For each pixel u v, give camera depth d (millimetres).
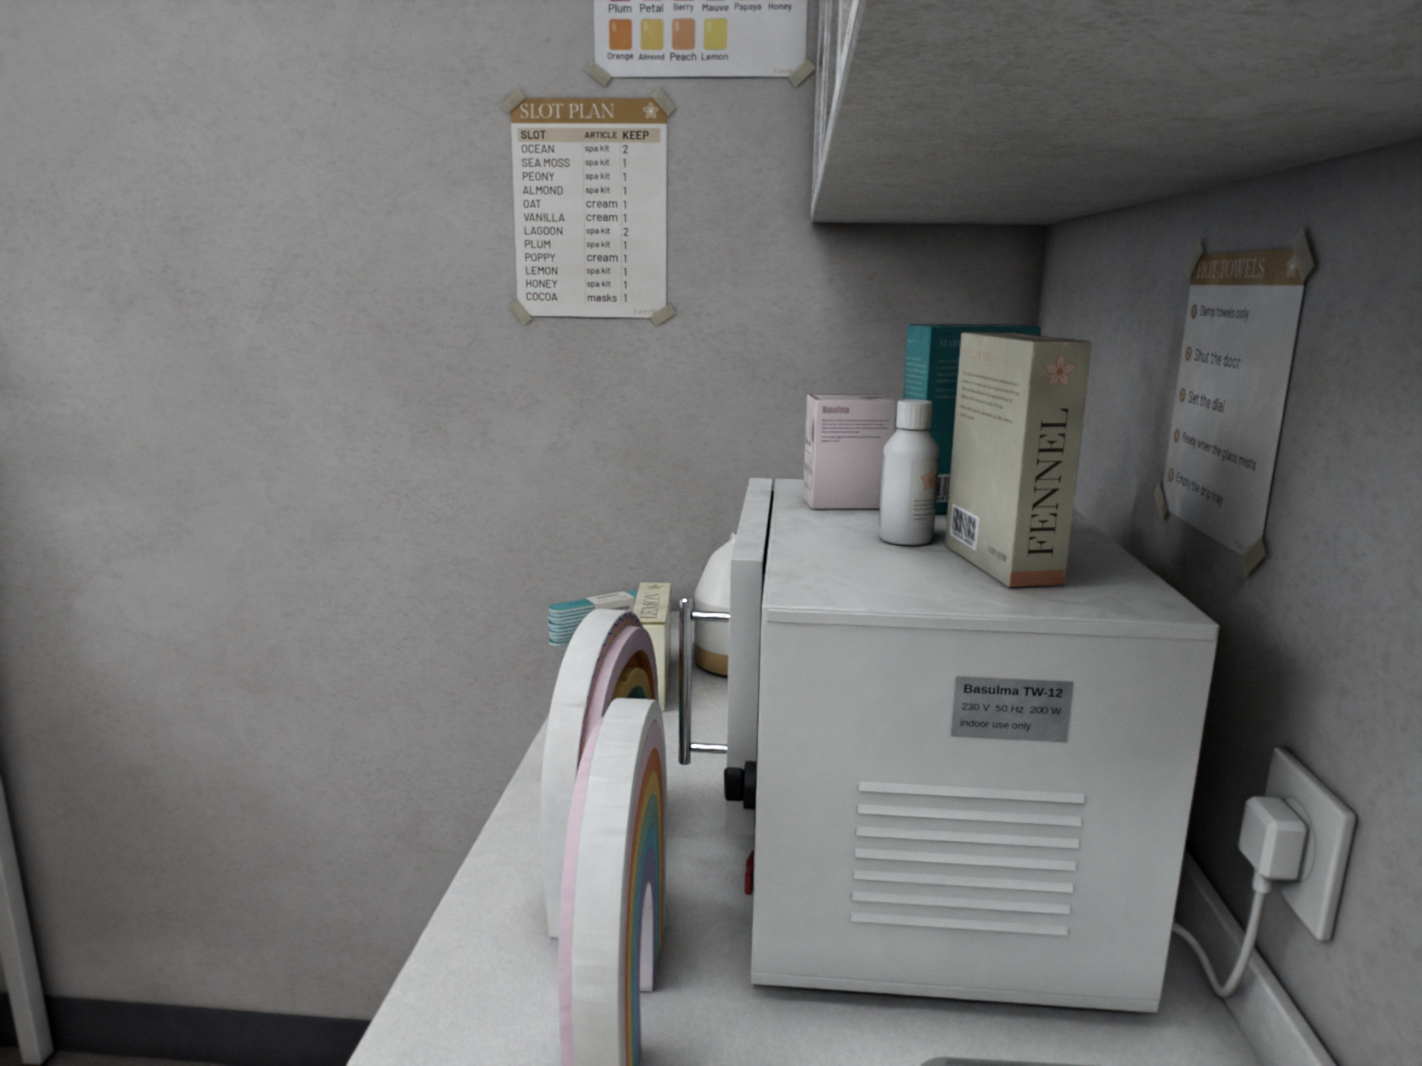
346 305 1376
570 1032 531
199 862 1639
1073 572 668
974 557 678
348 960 1664
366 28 1280
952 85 393
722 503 1403
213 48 1302
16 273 1405
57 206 1375
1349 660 557
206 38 1300
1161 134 509
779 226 1299
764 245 1307
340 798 1583
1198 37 312
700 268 1321
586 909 510
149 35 1305
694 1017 646
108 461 1467
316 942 1660
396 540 1460
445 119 1300
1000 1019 648
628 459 1398
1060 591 626
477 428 1405
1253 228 694
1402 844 504
